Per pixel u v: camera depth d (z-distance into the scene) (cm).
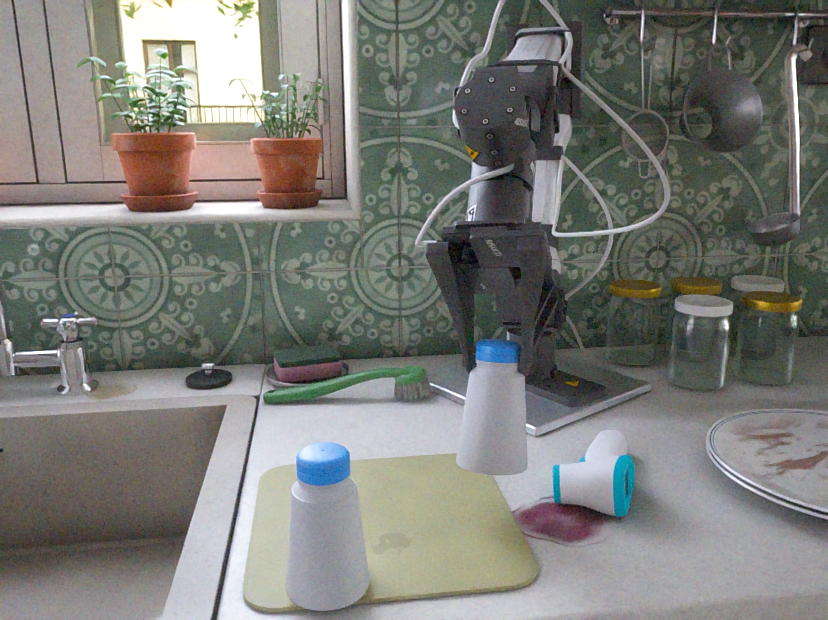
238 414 84.0
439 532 59.4
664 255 108.3
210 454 88.2
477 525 60.4
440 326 106.1
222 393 91.7
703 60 101.6
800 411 78.0
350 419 83.4
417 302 104.6
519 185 60.7
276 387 93.7
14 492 85.8
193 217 97.7
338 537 49.1
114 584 81.3
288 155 100.6
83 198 110.9
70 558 86.2
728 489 66.9
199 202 112.6
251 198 114.5
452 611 50.3
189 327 100.8
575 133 101.7
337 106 112.8
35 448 85.0
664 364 101.8
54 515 87.2
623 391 88.6
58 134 108.6
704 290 99.5
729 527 60.6
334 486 48.8
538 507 63.8
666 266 108.8
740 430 74.6
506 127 55.3
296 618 49.7
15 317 97.1
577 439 77.7
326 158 115.0
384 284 103.3
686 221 107.4
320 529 48.7
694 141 102.0
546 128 63.6
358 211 100.5
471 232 56.5
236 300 100.8
